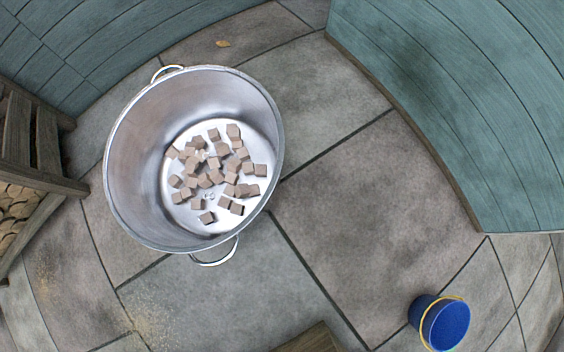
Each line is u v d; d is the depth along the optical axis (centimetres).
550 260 50.2
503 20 19.0
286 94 64.4
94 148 61.4
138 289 51.7
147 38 60.6
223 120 61.5
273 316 50.9
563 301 44.4
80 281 51.2
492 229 47.2
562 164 20.6
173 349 47.9
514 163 32.8
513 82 24.5
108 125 63.2
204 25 71.4
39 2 21.8
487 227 49.0
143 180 49.1
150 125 47.4
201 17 67.0
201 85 45.5
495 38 22.8
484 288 50.4
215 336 49.4
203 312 50.9
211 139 58.5
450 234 54.9
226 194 54.2
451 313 43.2
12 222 38.8
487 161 40.5
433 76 42.7
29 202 42.6
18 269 49.8
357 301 51.5
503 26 19.7
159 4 51.6
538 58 17.0
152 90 40.1
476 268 52.2
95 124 63.6
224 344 48.9
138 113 41.5
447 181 58.5
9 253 42.1
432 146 57.4
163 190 57.1
